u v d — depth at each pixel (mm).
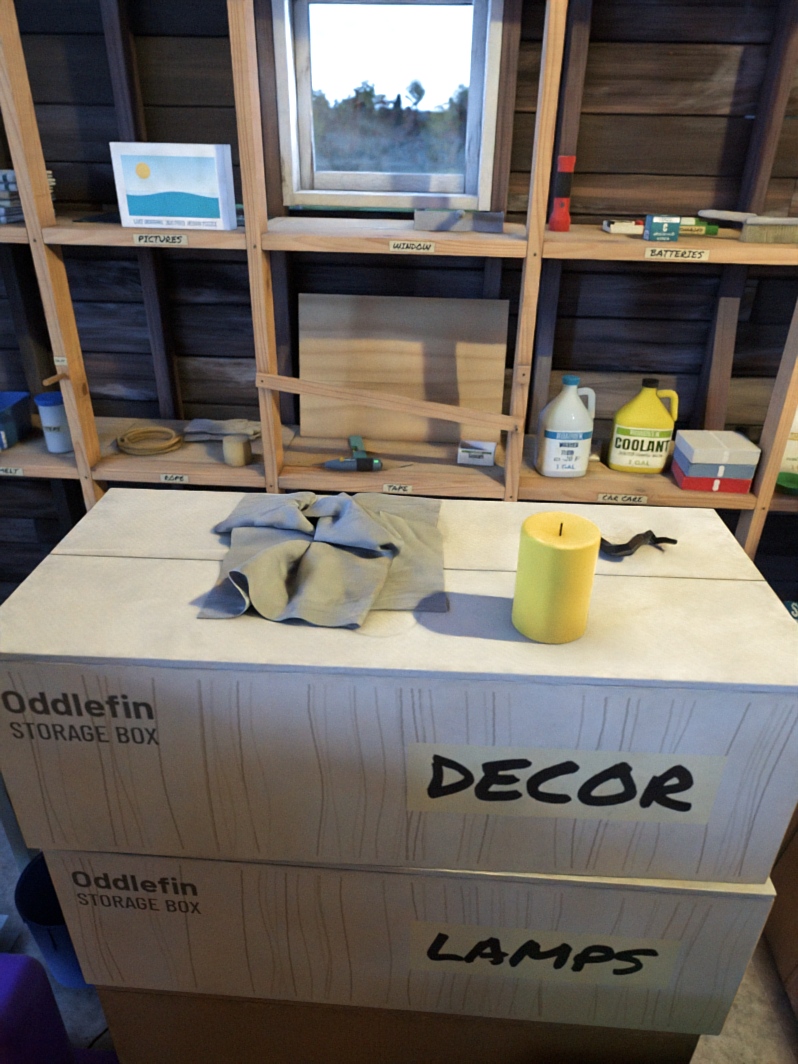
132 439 2428
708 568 773
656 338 2472
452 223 2017
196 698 646
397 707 641
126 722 663
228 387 2659
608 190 2270
